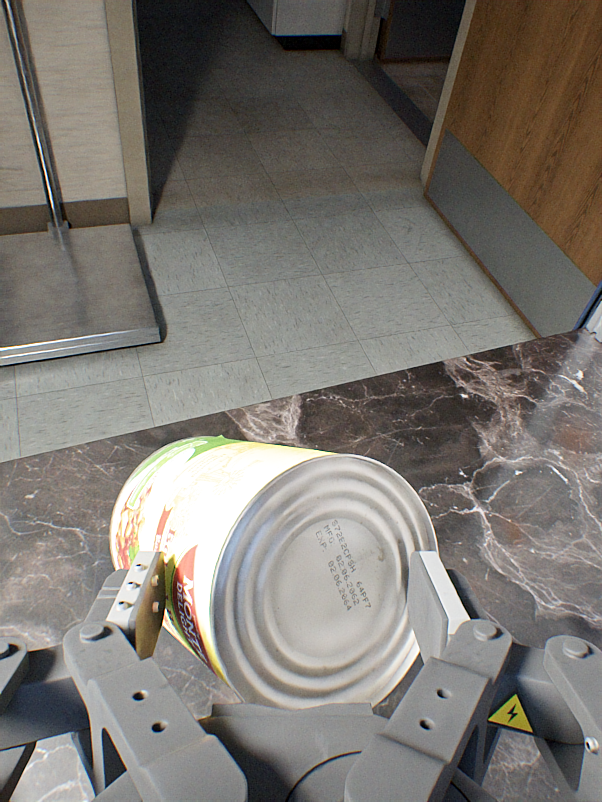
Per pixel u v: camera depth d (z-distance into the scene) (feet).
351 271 6.601
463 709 0.369
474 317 6.328
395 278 6.605
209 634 0.522
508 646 0.455
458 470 2.109
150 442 2.048
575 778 0.421
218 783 0.305
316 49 10.359
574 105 5.195
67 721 0.445
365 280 6.528
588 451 2.225
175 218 6.878
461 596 0.549
